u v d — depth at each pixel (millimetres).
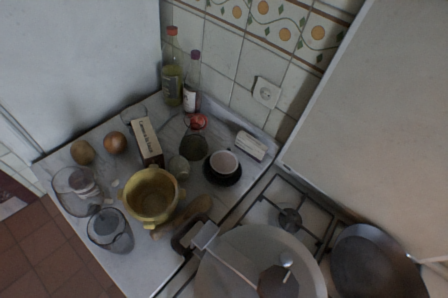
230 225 605
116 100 754
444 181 422
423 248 534
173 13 688
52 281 1106
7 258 1140
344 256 552
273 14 489
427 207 471
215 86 765
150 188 580
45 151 637
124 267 480
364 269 537
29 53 466
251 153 722
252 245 364
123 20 595
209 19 614
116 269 474
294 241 386
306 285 334
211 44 665
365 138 484
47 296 1066
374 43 376
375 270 539
